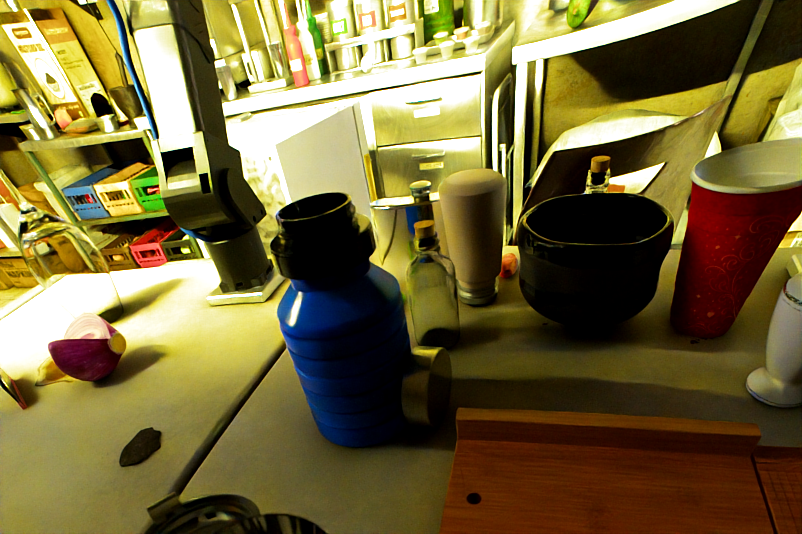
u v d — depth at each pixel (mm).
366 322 257
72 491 361
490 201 339
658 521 239
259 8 1897
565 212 368
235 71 1984
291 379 397
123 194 2565
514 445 287
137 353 487
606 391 328
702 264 307
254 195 447
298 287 255
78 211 2664
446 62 1562
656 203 327
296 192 1226
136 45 371
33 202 2815
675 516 239
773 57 1802
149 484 347
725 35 1788
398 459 318
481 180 335
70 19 2406
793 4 1722
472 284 405
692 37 1806
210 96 392
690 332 352
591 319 341
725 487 244
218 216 423
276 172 1168
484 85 1605
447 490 275
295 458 335
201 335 482
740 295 316
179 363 453
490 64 1640
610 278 309
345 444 330
